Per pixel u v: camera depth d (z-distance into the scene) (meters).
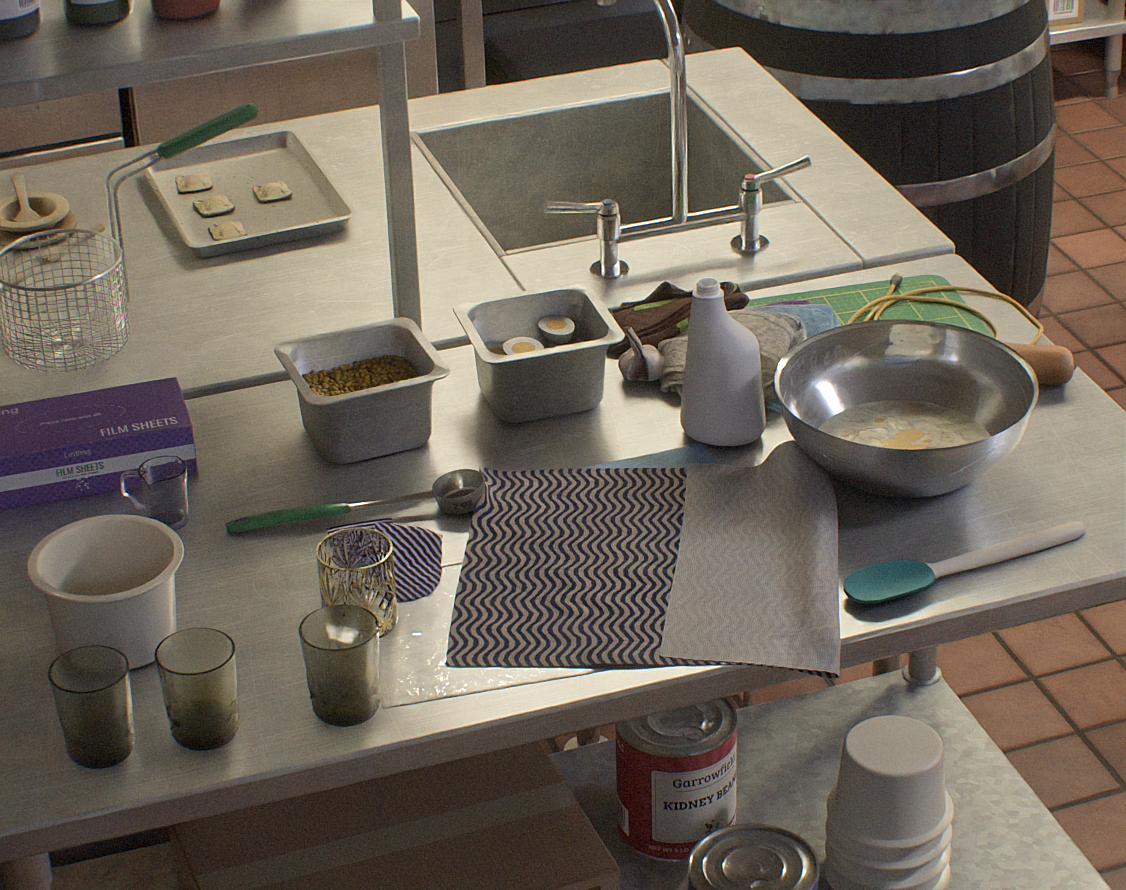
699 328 2.946
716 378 2.953
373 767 2.542
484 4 6.240
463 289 3.367
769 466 2.937
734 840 3.120
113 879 3.352
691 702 2.638
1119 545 2.803
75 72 2.929
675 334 3.171
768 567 2.777
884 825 3.203
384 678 2.634
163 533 2.688
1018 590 2.735
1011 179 4.290
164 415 2.968
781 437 3.022
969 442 2.961
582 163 3.920
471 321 3.110
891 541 2.825
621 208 3.981
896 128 4.166
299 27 3.021
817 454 2.860
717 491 2.912
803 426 2.855
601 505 2.896
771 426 3.044
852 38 4.113
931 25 4.107
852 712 3.622
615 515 2.878
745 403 2.970
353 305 3.338
